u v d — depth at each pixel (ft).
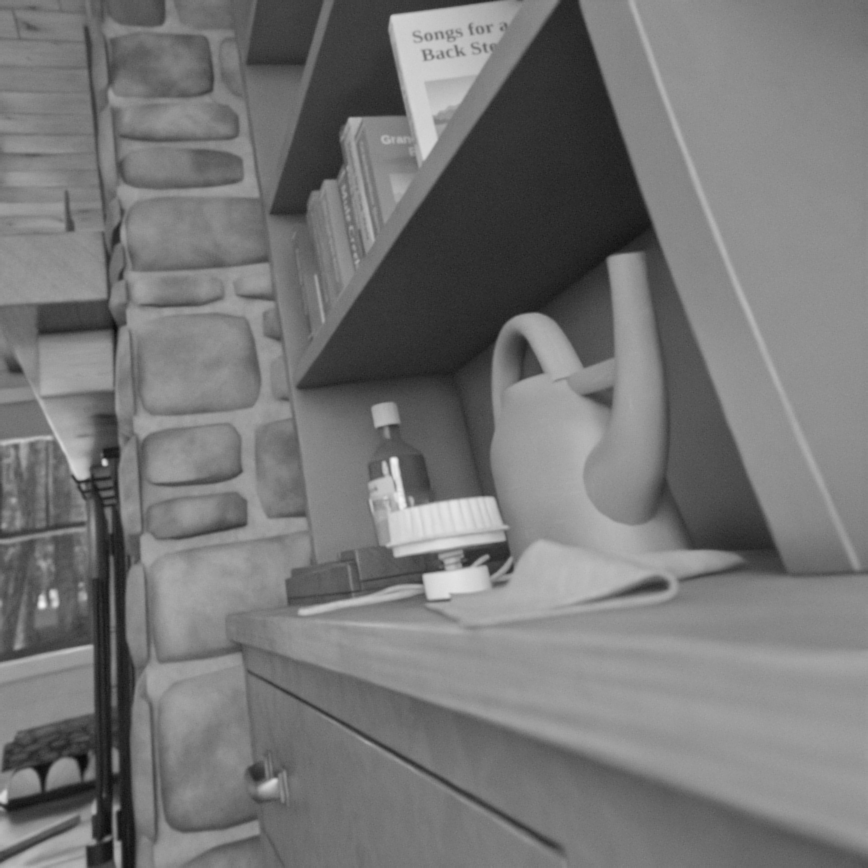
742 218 1.104
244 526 3.939
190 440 3.987
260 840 3.280
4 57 8.634
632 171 2.156
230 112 4.816
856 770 0.430
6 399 16.708
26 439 16.602
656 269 2.561
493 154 1.934
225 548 3.832
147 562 3.788
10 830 7.167
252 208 4.597
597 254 2.735
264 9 4.262
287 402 4.235
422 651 1.040
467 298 2.977
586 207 2.335
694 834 0.656
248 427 4.138
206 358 4.172
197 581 3.719
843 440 0.995
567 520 1.616
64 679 15.265
